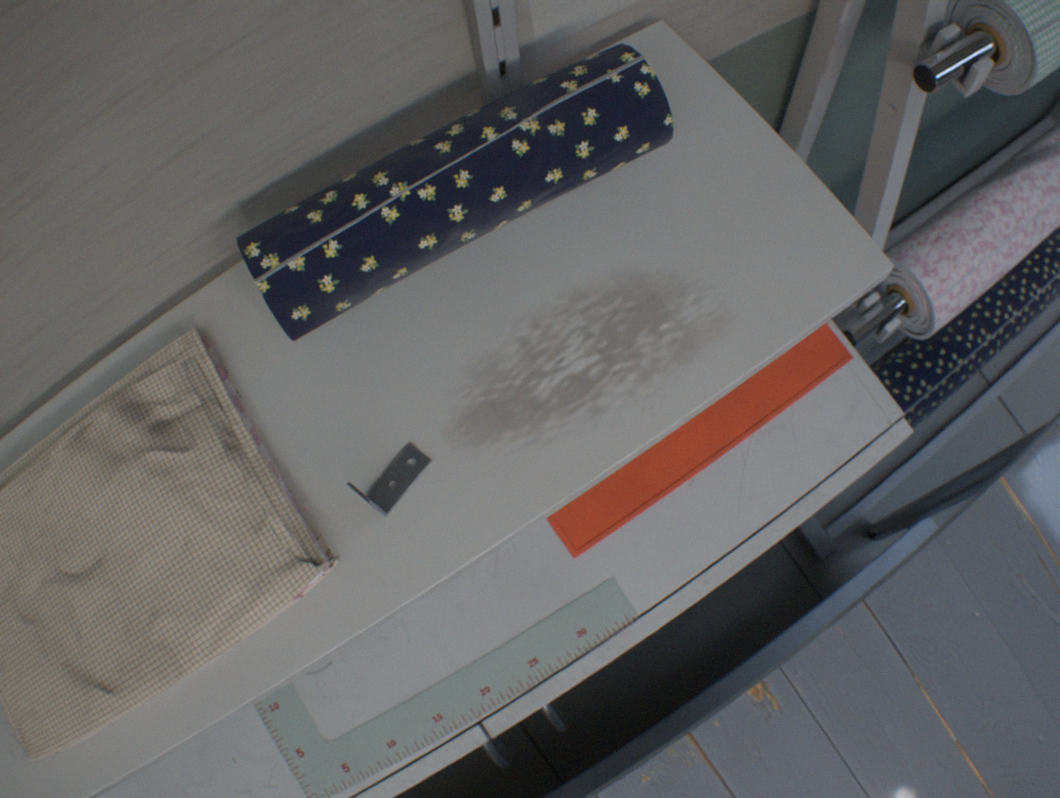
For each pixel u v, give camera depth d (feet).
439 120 1.785
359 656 2.405
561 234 1.657
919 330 3.098
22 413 1.663
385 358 1.596
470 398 1.562
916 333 3.163
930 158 4.593
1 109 1.033
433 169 1.464
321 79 1.460
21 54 0.981
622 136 1.539
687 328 1.582
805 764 2.309
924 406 4.124
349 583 1.467
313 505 1.515
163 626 1.388
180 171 1.426
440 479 1.518
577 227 1.660
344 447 1.546
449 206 1.479
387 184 1.460
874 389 2.572
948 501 3.917
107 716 1.338
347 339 1.612
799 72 2.485
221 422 1.520
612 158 1.571
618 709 4.912
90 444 1.509
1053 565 2.433
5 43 0.944
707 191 1.672
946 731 2.299
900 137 2.246
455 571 1.467
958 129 4.437
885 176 2.417
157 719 1.397
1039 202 2.984
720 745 2.350
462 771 4.837
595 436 1.527
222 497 1.463
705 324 1.582
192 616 1.391
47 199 1.251
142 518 1.453
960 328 4.175
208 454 1.491
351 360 1.598
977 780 2.233
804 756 2.318
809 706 2.367
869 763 2.292
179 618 1.391
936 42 1.855
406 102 1.666
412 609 2.443
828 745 2.322
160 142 1.332
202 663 1.377
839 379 2.589
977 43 1.819
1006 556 2.459
